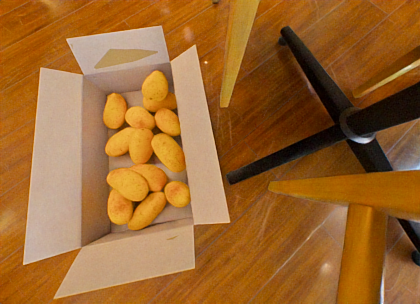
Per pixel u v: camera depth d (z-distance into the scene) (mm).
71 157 365
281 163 427
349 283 160
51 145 353
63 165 353
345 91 542
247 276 410
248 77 554
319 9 631
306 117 518
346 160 485
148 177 411
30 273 409
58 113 376
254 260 419
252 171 426
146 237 330
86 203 365
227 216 306
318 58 574
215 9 628
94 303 394
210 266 415
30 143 492
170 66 459
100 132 463
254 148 492
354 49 585
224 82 392
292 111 523
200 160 352
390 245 429
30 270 410
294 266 416
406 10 632
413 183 135
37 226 307
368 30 607
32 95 532
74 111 394
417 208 126
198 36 595
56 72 398
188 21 613
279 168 478
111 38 397
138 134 404
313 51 582
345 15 624
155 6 630
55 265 413
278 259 419
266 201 455
